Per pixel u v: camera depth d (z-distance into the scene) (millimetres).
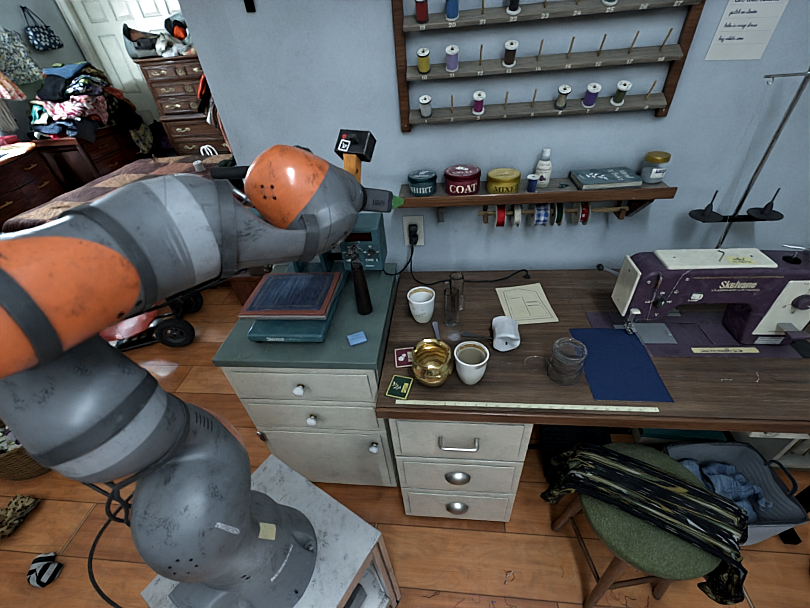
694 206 1148
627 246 1256
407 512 1335
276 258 516
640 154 1068
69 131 3669
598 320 1095
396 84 1013
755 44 887
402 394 939
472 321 1136
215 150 4301
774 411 823
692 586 1185
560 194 1021
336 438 1244
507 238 1279
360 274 1050
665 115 986
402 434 998
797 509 1135
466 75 943
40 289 305
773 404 836
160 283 405
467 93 1011
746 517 899
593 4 840
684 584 1191
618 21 885
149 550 510
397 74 984
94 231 349
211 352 2226
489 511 1255
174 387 2029
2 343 290
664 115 986
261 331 1055
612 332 1051
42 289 306
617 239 1243
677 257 884
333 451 1302
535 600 1189
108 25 4223
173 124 4275
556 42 922
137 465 457
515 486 1133
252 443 1718
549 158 1098
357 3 910
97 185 3062
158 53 3884
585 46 921
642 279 880
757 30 871
